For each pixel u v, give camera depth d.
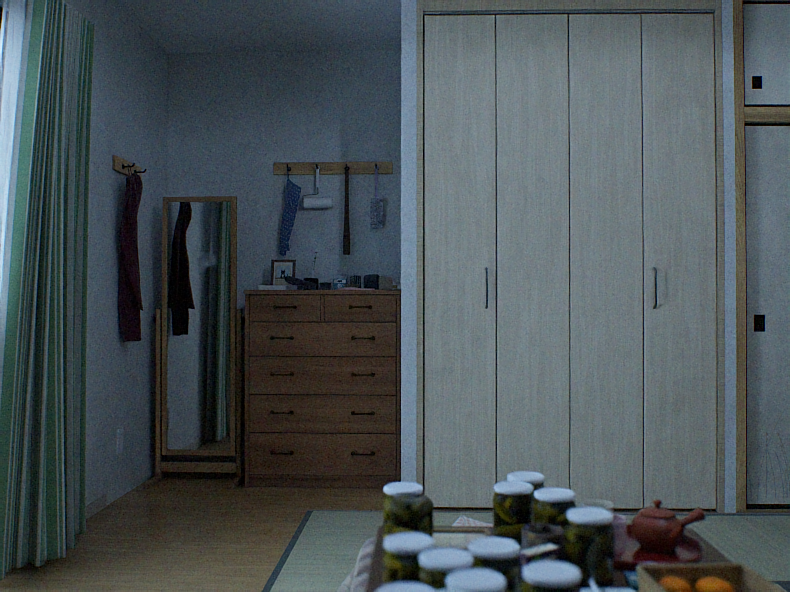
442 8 3.548
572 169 3.528
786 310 3.510
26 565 2.755
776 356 3.509
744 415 3.471
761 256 3.518
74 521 2.863
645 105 3.518
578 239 3.523
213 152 4.442
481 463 3.527
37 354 2.715
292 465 3.953
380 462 3.936
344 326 3.952
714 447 3.487
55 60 2.748
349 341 3.950
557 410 3.517
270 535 3.145
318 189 4.416
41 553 2.662
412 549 1.250
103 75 3.554
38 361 2.708
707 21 3.511
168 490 3.895
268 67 4.436
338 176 4.412
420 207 3.541
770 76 3.526
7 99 2.602
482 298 3.536
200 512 3.487
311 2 3.707
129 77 3.872
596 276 3.517
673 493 3.491
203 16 3.883
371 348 3.945
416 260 3.538
